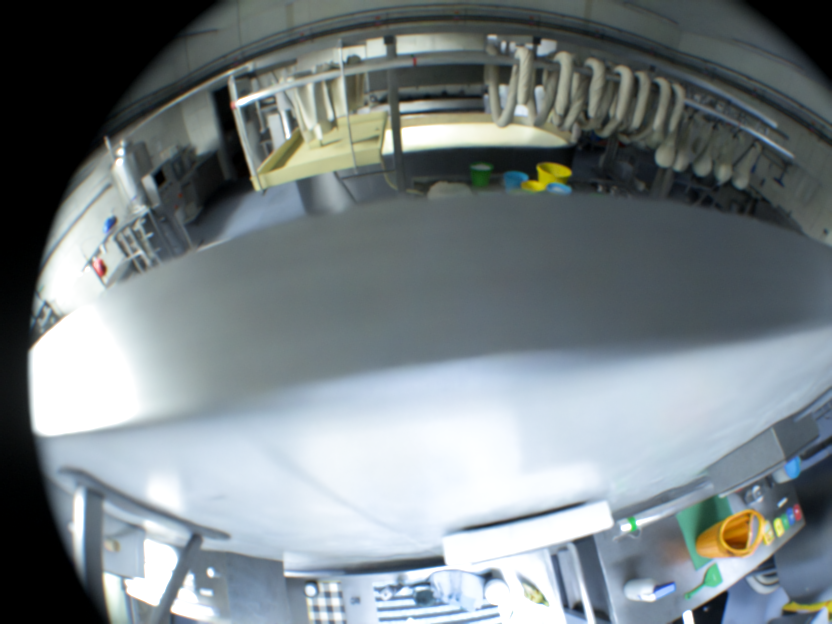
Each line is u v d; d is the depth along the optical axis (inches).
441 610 36.67
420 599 36.45
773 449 18.30
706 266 5.30
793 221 121.37
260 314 4.08
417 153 110.06
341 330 3.95
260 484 6.30
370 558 32.21
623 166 170.86
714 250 5.71
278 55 38.46
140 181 73.07
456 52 55.30
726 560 37.16
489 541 15.82
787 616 45.24
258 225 141.46
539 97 175.82
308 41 116.98
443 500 9.97
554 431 6.48
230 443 4.44
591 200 6.23
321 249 4.91
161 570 18.62
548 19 132.05
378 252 4.85
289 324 3.98
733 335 4.34
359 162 54.14
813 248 7.51
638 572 37.58
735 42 79.53
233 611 18.64
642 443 9.37
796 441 17.84
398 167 71.26
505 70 101.75
